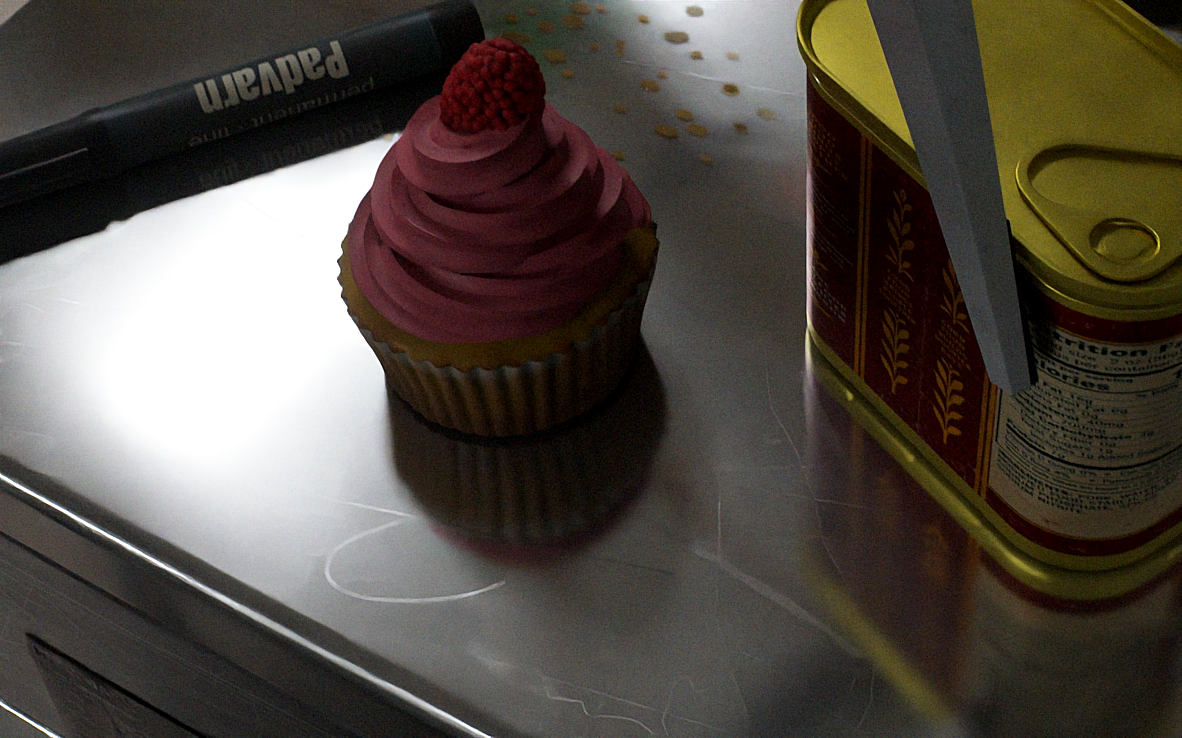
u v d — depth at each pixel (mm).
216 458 459
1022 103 395
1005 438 409
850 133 406
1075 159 385
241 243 501
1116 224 374
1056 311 373
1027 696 406
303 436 461
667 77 527
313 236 500
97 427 467
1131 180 381
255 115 516
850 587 426
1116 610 417
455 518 444
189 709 497
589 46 537
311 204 507
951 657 413
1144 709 402
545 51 537
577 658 420
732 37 535
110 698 523
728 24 539
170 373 476
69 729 560
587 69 531
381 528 444
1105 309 367
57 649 522
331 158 517
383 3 554
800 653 417
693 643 420
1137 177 381
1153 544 420
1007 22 410
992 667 411
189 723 504
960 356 409
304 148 520
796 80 523
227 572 439
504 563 436
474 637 425
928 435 436
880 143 398
